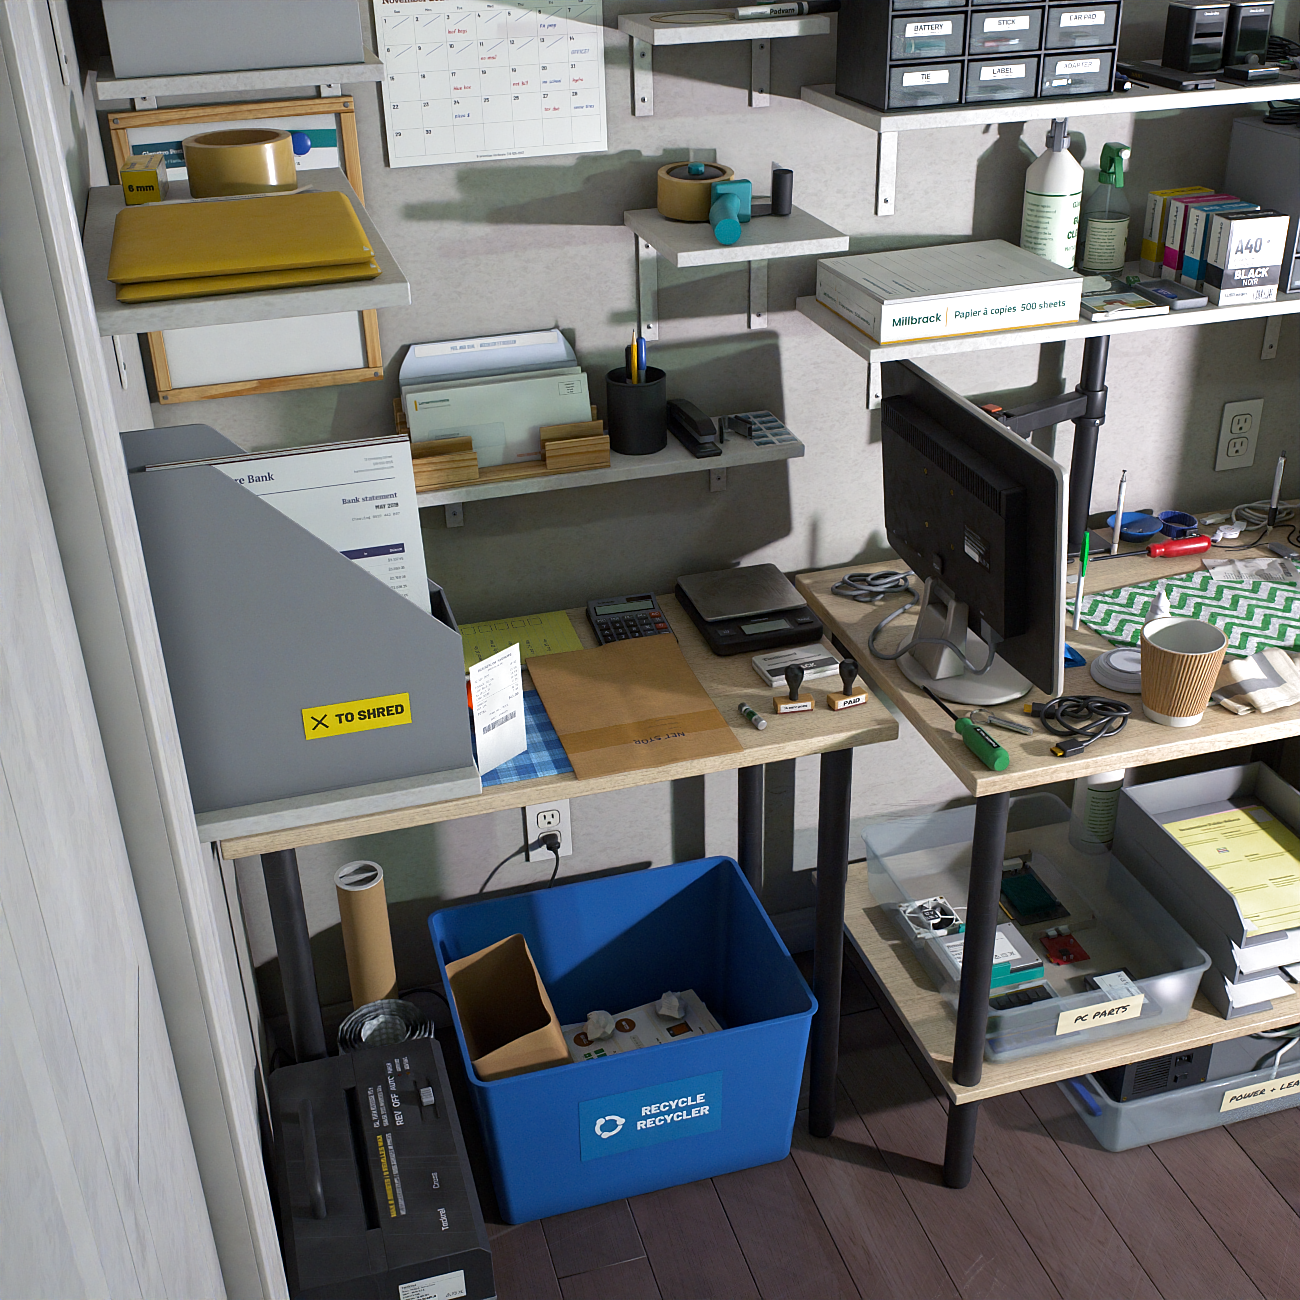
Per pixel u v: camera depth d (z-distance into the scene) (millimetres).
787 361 2211
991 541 1831
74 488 1060
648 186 2042
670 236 1915
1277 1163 2271
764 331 2181
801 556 2365
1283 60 2109
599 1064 2079
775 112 2044
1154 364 2385
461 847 2434
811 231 1919
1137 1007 2196
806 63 2026
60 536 1072
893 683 2053
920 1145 2320
